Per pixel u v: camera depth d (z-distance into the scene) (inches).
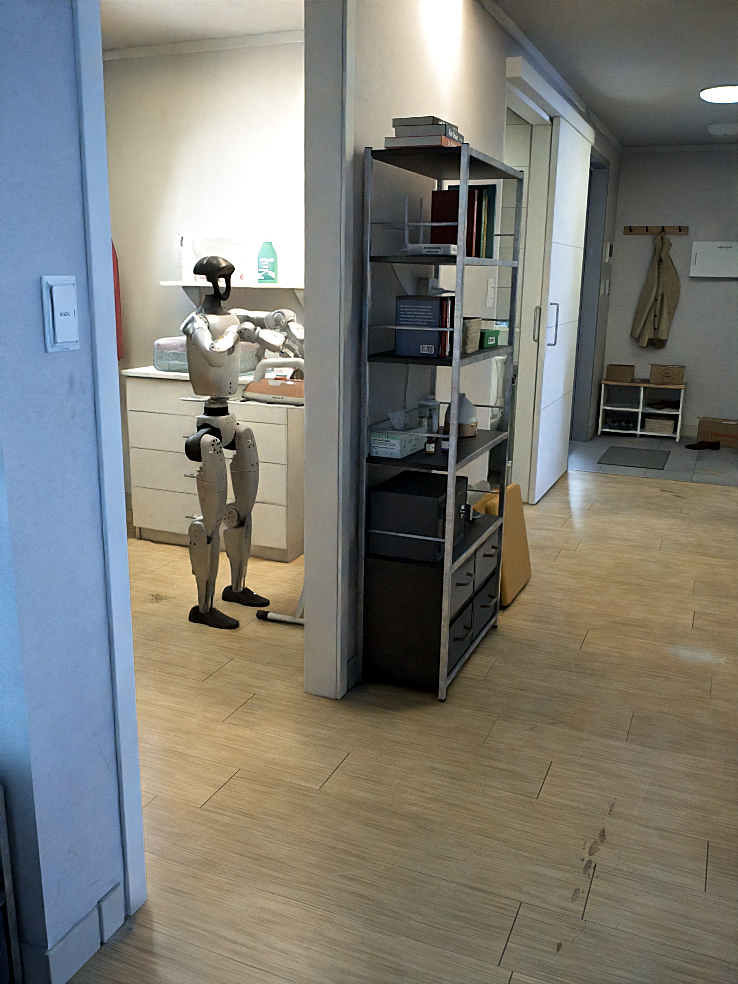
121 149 166.73
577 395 267.88
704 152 263.64
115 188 169.20
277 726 97.63
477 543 110.03
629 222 276.44
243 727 97.28
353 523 102.96
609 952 65.56
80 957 62.96
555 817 81.99
